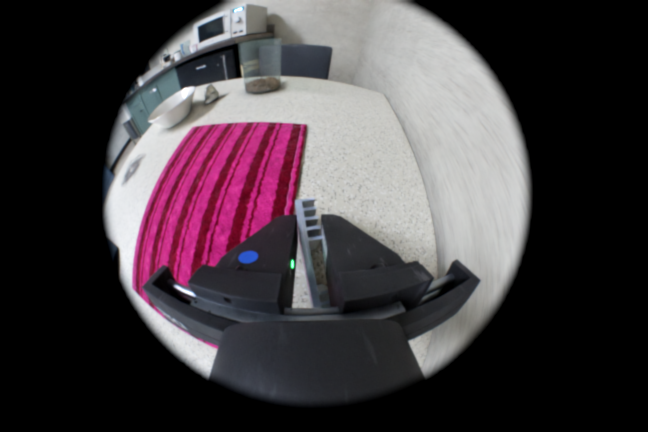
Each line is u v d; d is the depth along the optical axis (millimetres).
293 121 245
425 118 226
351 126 255
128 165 159
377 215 171
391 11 219
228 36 456
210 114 250
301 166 195
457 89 123
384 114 305
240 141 204
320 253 144
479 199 108
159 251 107
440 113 179
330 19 589
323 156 208
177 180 159
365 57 681
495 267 61
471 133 117
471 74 80
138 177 151
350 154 216
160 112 209
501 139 66
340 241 79
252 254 65
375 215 171
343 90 349
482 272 77
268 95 297
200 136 207
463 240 125
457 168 152
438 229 179
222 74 597
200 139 203
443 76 145
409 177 210
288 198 166
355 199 179
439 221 181
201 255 120
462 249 122
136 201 129
